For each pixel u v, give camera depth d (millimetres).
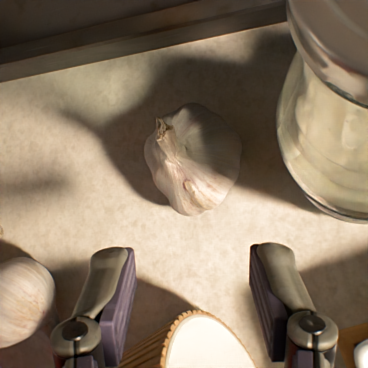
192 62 280
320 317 108
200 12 214
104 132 295
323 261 243
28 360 294
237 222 260
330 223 244
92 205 291
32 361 293
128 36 226
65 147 303
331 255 242
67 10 312
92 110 299
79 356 102
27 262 257
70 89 307
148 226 277
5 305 241
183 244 269
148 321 271
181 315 209
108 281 124
